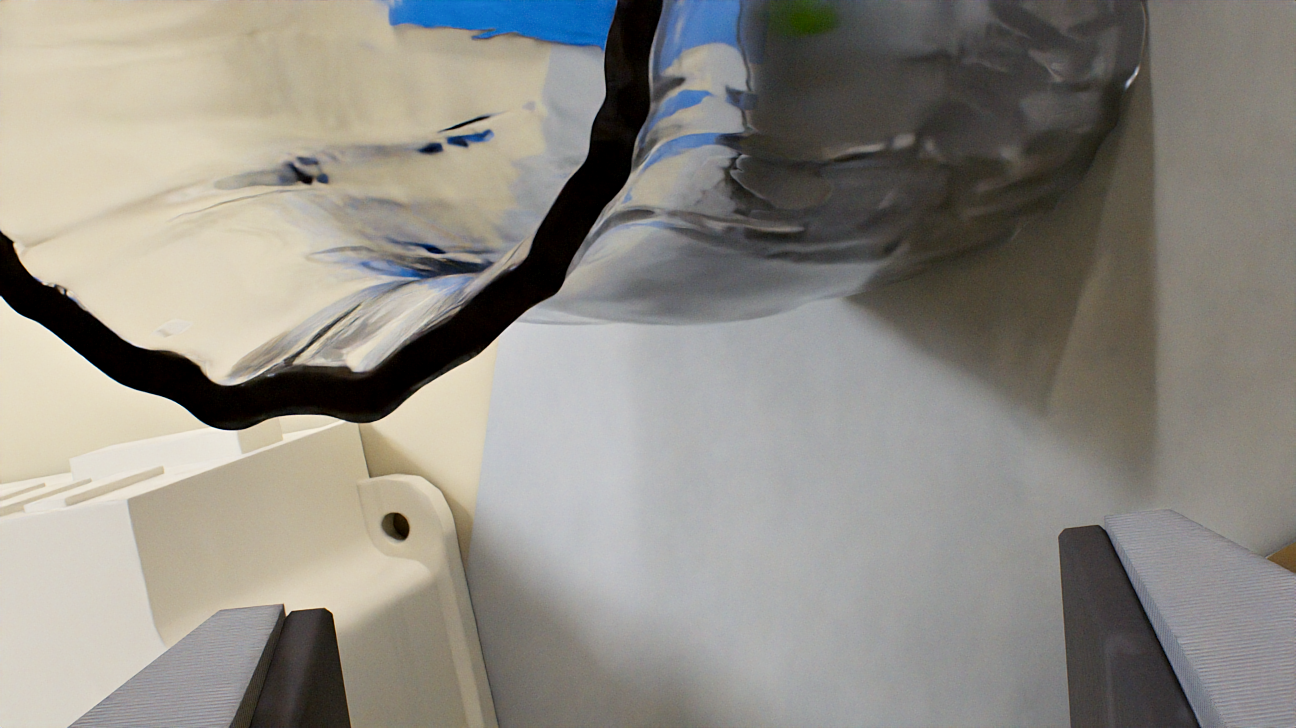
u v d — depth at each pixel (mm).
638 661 431
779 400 418
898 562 415
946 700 415
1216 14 389
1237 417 396
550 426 430
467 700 435
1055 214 401
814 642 421
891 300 410
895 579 415
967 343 407
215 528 392
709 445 422
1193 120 392
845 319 413
